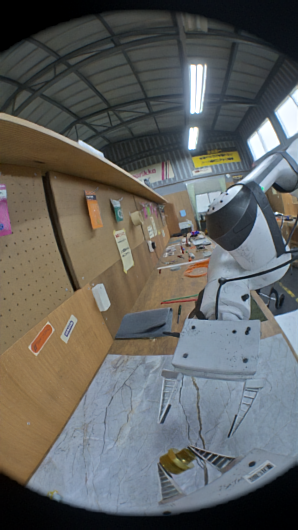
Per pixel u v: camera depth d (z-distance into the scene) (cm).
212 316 22.6
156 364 42.9
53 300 37.0
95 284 57.1
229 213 18.6
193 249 171.2
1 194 22.5
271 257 19.0
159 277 117.3
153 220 183.9
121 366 45.0
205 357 17.2
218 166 385.5
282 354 27.6
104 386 37.4
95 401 32.0
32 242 33.5
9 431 9.7
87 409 29.1
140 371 41.4
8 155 23.1
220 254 29.3
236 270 25.2
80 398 33.1
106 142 419.5
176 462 7.2
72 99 176.9
